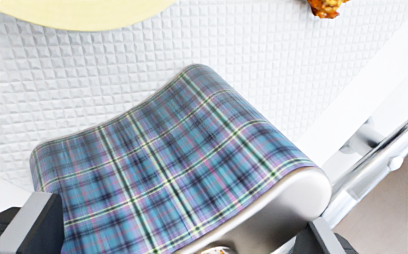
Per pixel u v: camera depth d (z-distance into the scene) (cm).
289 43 21.1
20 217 11.6
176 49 19.2
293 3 20.1
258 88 21.8
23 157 19.3
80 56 17.8
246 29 19.9
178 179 15.2
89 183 16.4
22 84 17.6
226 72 20.7
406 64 24.9
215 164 15.0
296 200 13.5
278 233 14.0
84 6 12.6
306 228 14.4
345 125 25.7
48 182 16.7
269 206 13.2
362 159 29.3
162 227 13.9
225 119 16.0
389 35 23.2
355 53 23.0
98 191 15.9
